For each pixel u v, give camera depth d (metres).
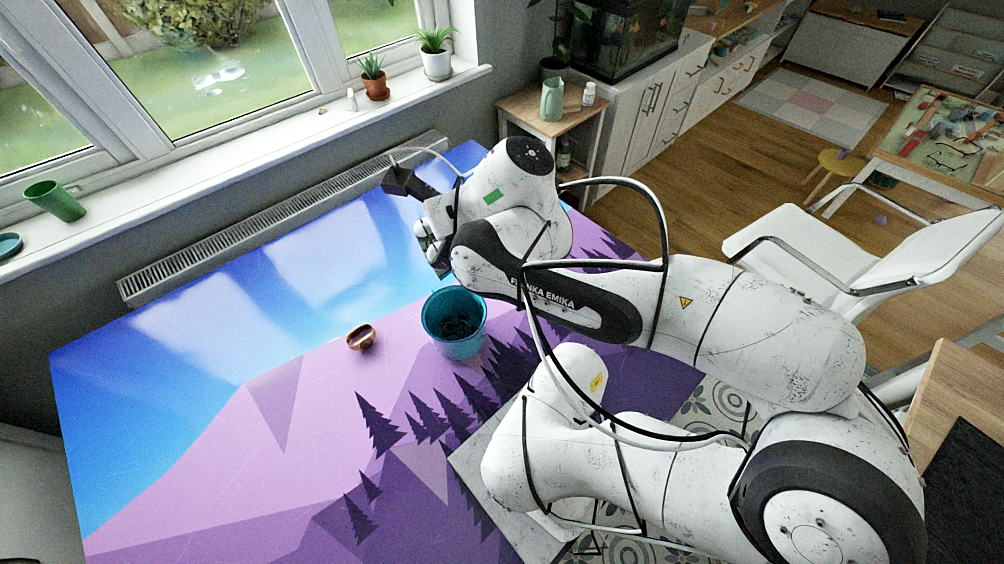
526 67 1.881
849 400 0.306
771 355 0.309
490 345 1.013
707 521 0.362
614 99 1.875
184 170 1.213
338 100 1.482
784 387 0.310
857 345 0.297
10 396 1.156
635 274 0.377
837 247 1.557
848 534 0.244
